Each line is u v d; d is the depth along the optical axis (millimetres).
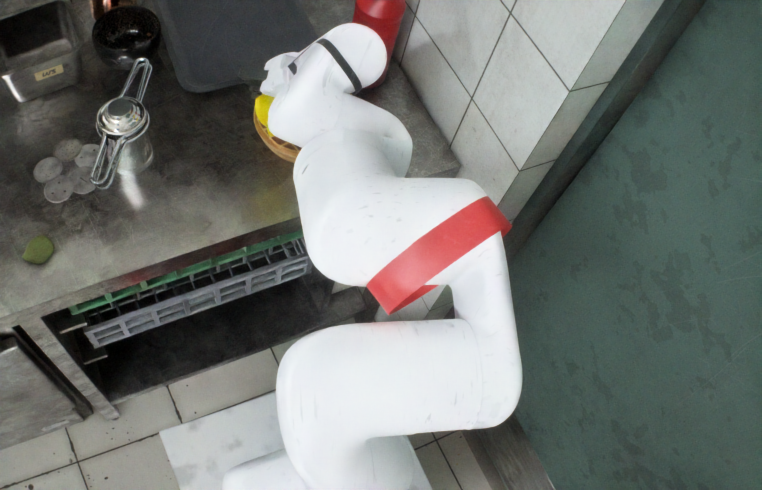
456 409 472
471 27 1016
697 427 1009
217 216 1059
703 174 840
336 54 705
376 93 1216
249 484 585
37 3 1067
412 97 1226
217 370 1836
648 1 733
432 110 1228
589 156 1054
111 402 1565
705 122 805
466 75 1081
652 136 903
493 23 960
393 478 514
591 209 1089
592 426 1304
